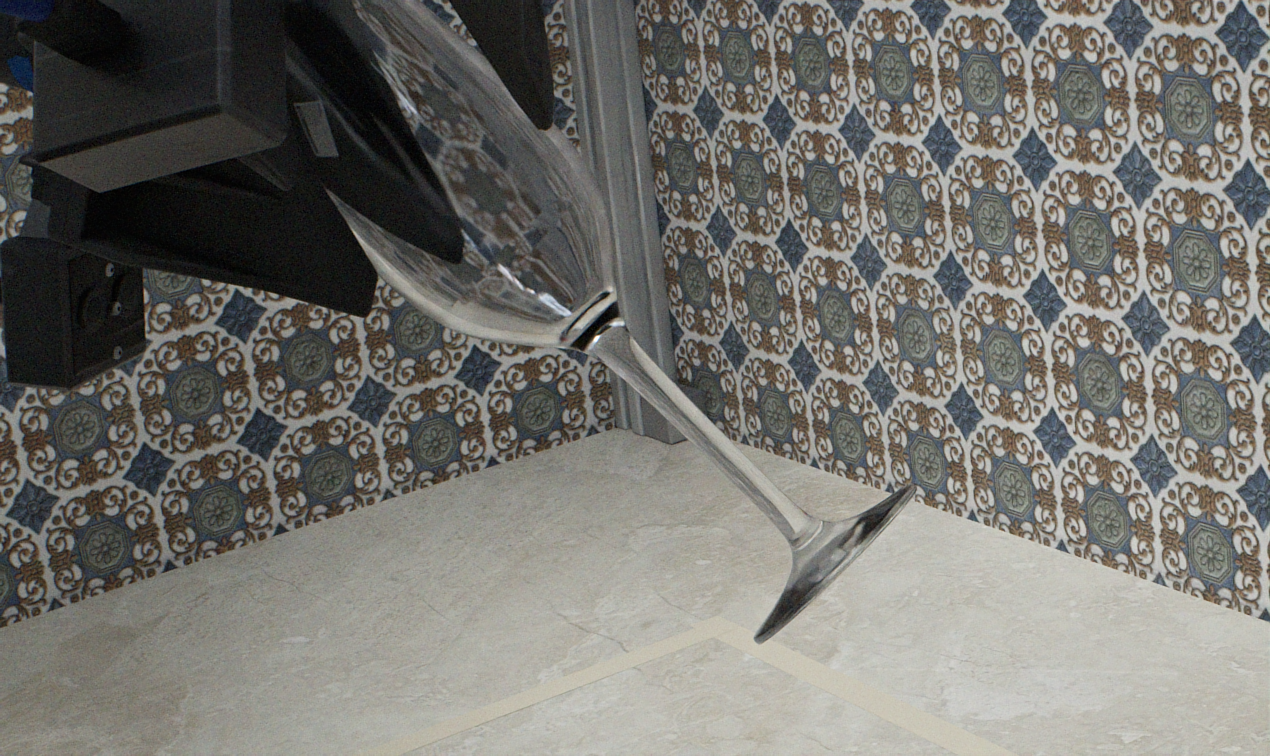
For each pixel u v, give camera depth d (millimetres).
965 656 1019
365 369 1242
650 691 1006
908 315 1158
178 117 372
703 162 1253
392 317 1244
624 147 1285
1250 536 1023
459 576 1154
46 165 380
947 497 1185
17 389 1109
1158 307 1017
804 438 1267
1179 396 1027
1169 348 1021
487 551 1184
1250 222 957
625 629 1073
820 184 1177
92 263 595
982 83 1054
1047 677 993
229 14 373
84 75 376
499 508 1246
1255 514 1016
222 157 392
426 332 1261
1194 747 922
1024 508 1139
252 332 1190
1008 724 952
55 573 1152
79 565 1160
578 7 1250
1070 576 1097
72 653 1097
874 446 1219
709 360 1316
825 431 1249
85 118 376
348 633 1093
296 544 1218
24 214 1084
